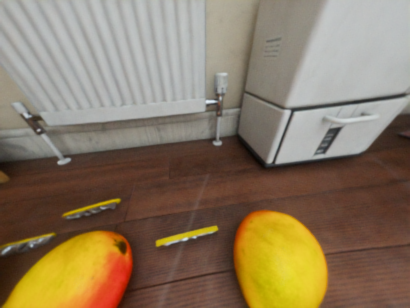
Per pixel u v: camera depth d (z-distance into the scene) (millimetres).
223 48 483
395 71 322
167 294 236
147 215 354
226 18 442
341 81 317
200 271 257
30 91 409
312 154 434
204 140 651
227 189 406
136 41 372
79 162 565
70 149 605
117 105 452
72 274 178
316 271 176
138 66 400
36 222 362
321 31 259
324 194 376
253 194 387
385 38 282
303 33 276
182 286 243
